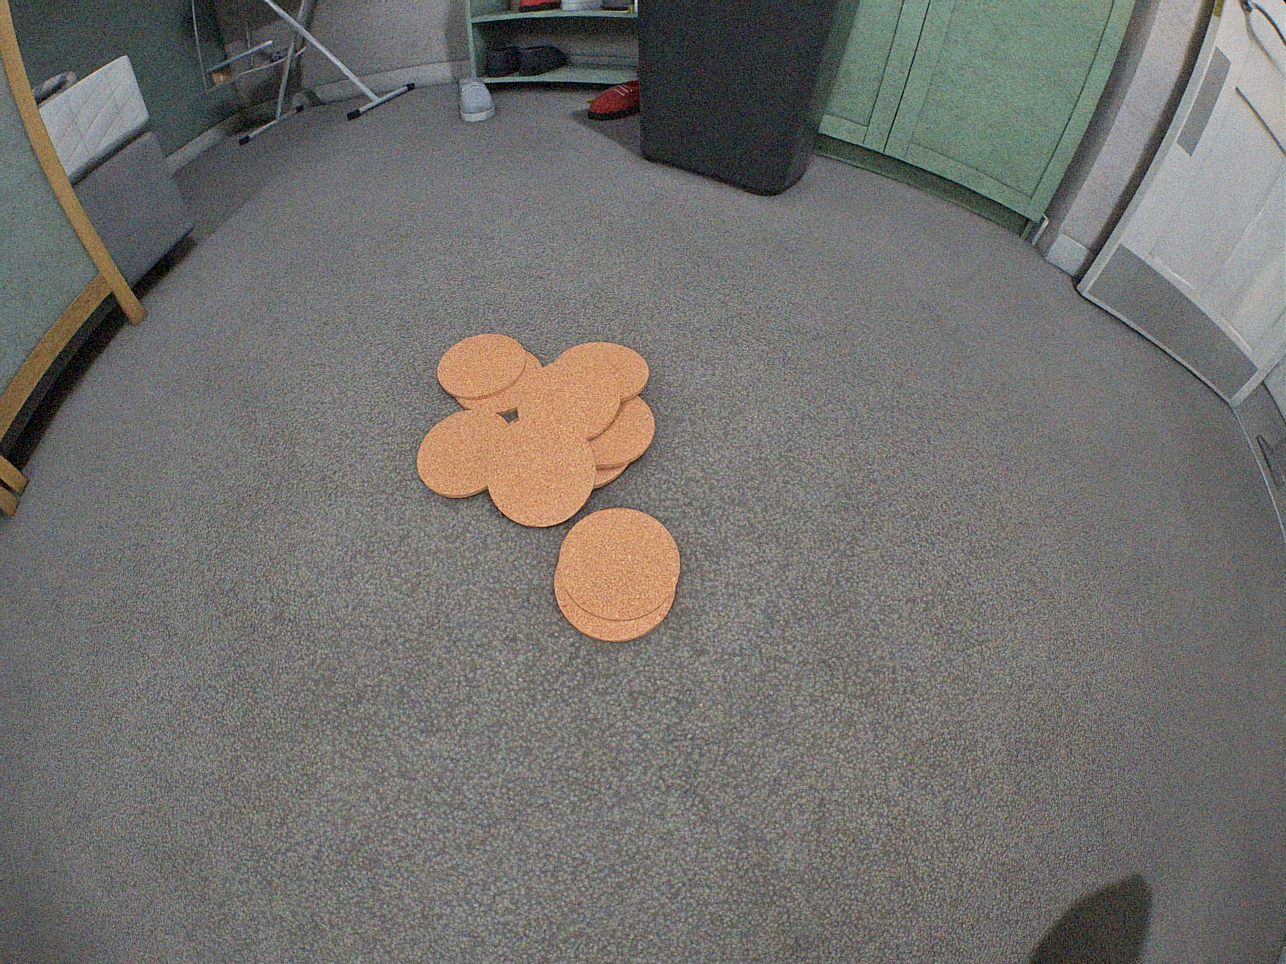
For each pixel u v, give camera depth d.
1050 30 0.408
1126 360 0.665
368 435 0.460
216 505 0.409
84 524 0.379
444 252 0.639
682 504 0.432
